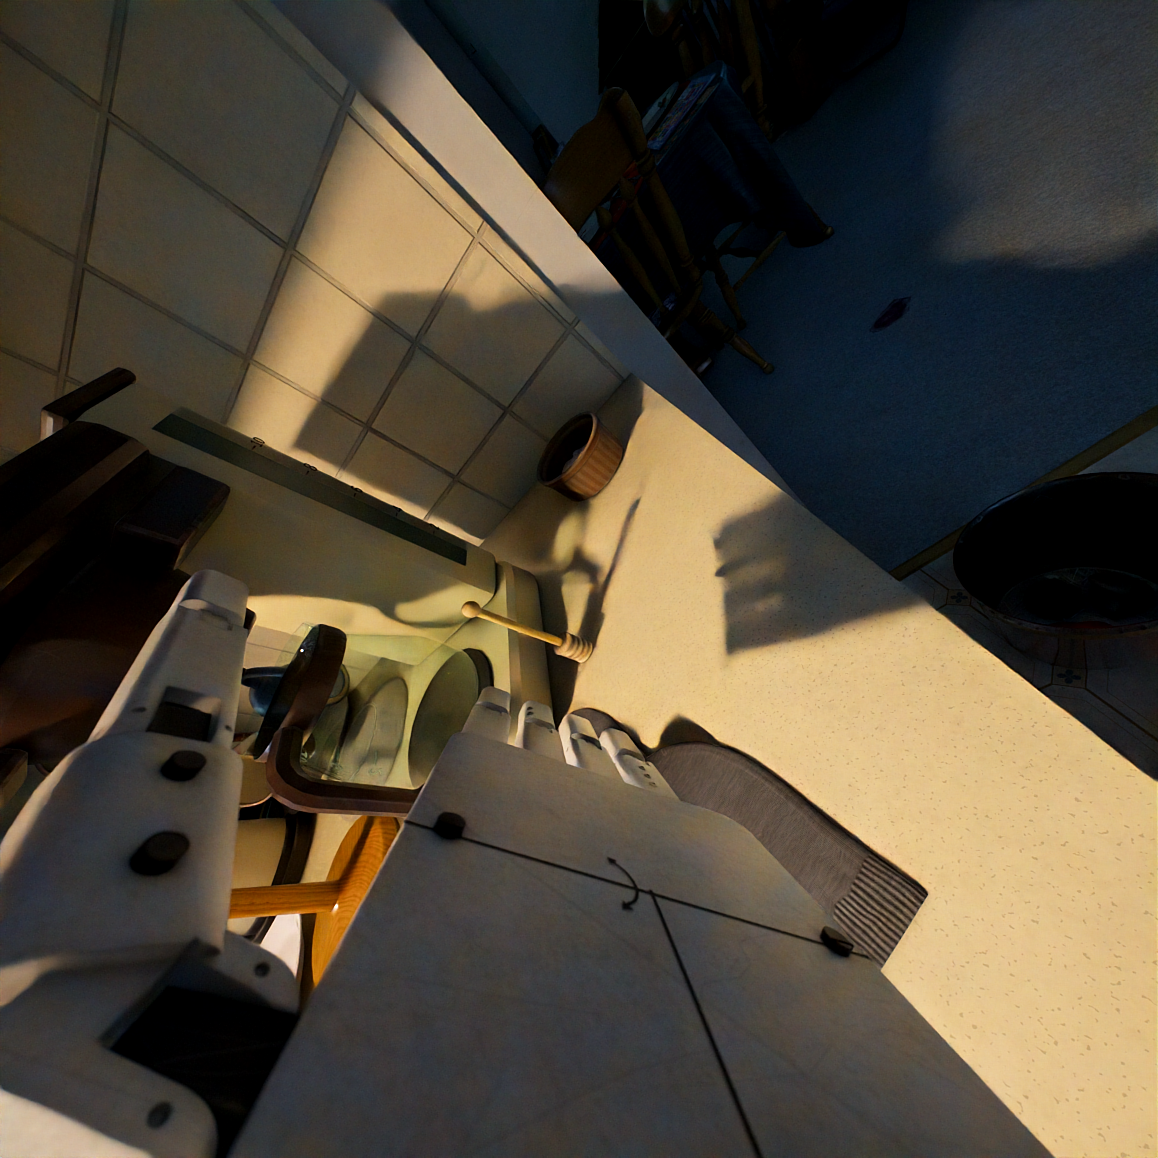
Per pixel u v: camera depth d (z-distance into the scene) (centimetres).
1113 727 67.8
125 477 22.1
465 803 6.7
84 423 21.7
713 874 7.4
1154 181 94.1
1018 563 78.5
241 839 57.7
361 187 32.4
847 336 140.1
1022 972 12.3
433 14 252.2
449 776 7.3
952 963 13.3
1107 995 11.1
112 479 21.2
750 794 19.5
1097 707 69.8
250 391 40.6
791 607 22.0
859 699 18.0
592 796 8.8
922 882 14.5
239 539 29.8
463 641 40.7
